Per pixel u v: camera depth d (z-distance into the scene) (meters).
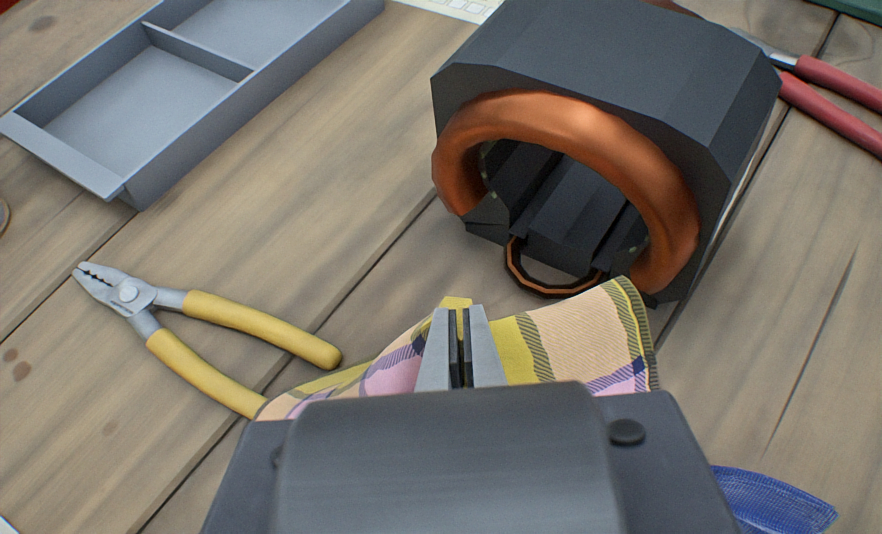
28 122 0.467
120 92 0.516
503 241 0.406
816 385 0.346
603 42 0.303
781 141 0.438
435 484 0.078
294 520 0.077
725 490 0.294
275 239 0.428
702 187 0.291
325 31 0.504
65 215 0.455
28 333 0.405
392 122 0.475
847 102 0.453
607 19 0.312
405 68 0.504
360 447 0.084
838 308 0.369
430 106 0.480
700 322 0.372
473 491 0.077
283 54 0.482
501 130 0.302
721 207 0.293
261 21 0.548
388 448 0.083
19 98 0.530
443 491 0.078
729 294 0.380
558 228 0.383
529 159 0.388
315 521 0.077
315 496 0.079
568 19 0.314
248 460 0.118
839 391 0.343
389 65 0.508
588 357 0.230
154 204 0.453
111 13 0.582
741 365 0.356
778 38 0.494
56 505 0.344
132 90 0.515
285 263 0.417
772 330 0.365
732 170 0.281
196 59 0.518
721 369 0.356
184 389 0.376
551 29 0.311
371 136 0.469
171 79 0.518
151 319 0.391
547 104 0.293
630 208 0.392
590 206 0.390
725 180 0.280
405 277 0.405
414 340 0.225
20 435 0.368
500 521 0.075
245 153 0.471
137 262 0.427
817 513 0.279
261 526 0.102
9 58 0.563
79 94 0.514
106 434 0.365
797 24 0.501
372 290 0.402
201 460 0.357
